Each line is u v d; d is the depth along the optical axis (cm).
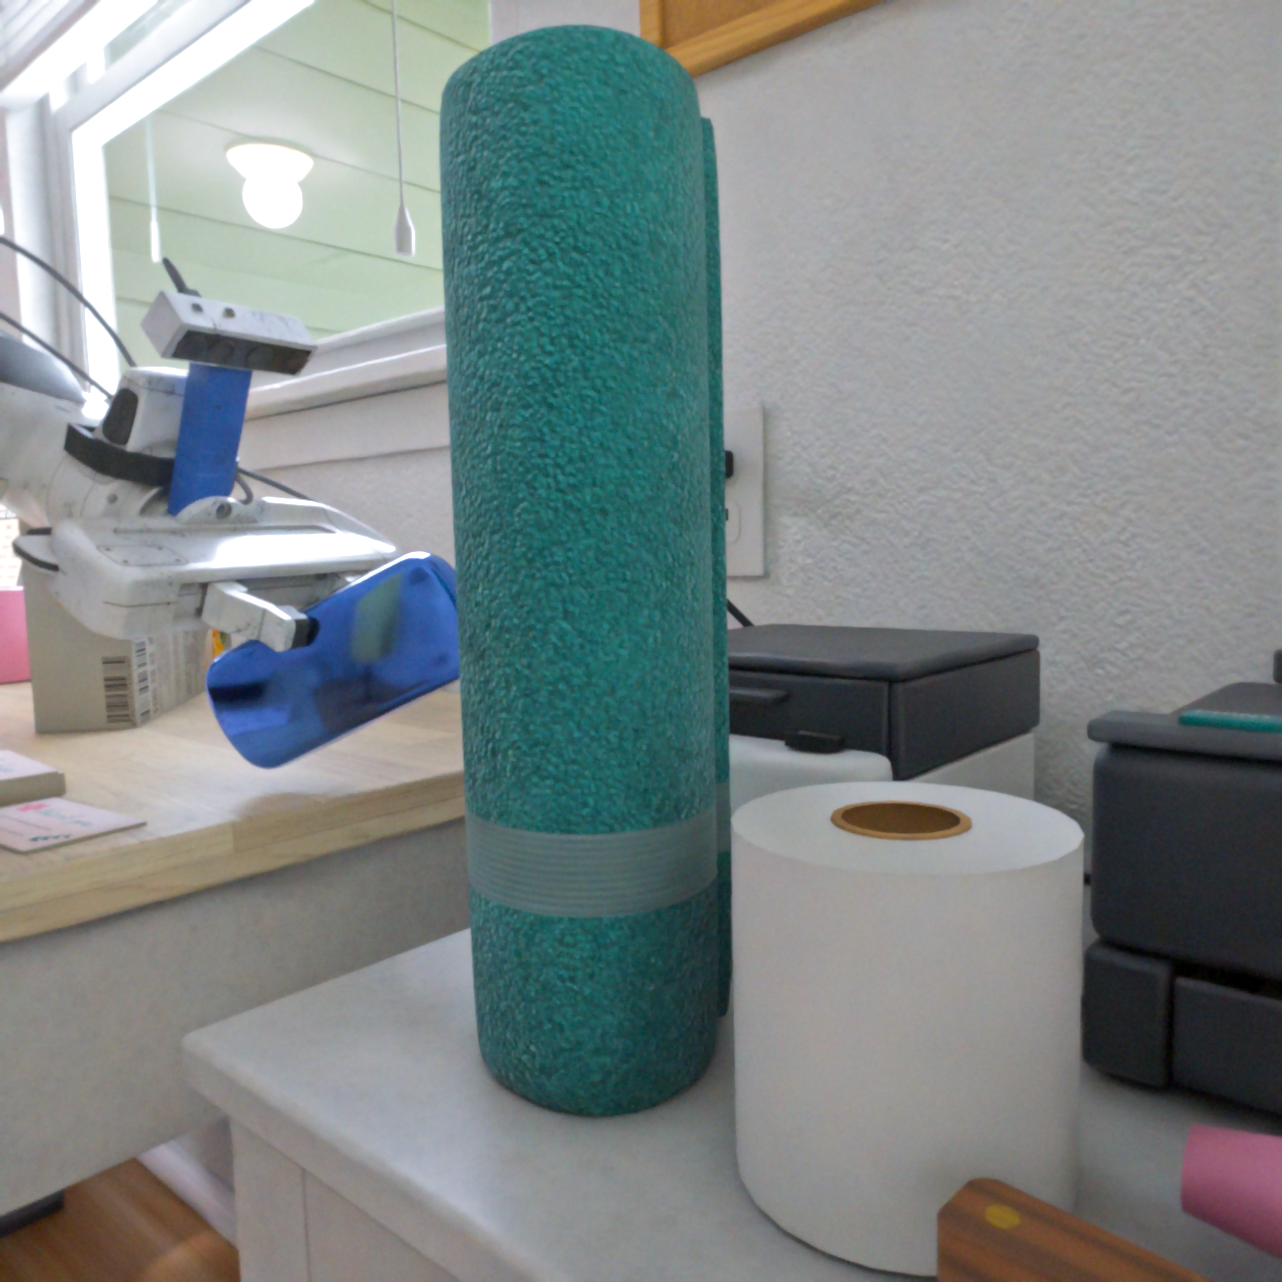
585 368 31.3
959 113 58.2
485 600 33.6
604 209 31.0
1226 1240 27.4
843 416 64.8
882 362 62.7
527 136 30.9
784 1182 27.8
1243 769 31.7
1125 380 53.7
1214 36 49.7
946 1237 23.0
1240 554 50.9
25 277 155.2
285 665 53.0
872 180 62.1
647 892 33.3
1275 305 49.0
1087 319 54.7
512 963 34.3
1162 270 52.1
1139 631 54.3
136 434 55.9
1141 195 52.4
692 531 33.9
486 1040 36.1
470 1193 30.2
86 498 56.8
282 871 54.7
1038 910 25.8
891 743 43.0
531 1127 33.5
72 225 153.4
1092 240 54.2
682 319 32.9
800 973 26.8
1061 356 55.7
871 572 64.4
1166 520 53.0
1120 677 55.2
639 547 32.3
